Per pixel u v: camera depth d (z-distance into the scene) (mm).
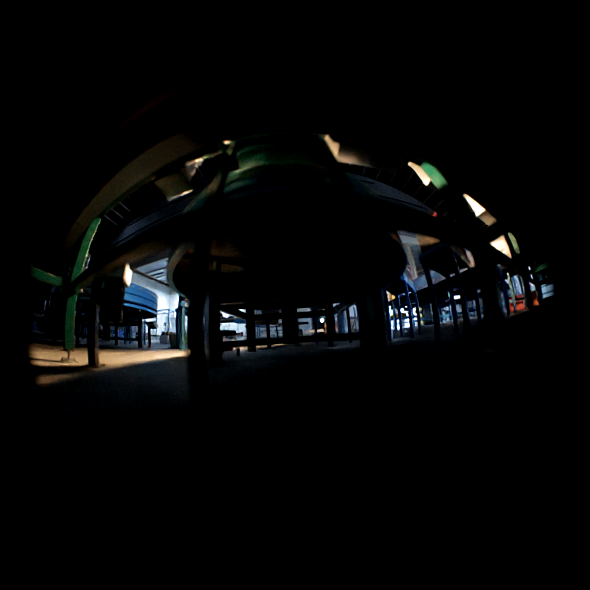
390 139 278
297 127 299
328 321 1919
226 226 310
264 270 354
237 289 1924
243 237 887
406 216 280
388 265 1291
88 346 361
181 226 283
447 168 275
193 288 346
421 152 274
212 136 283
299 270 352
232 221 297
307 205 281
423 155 284
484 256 260
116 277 502
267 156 539
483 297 295
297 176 502
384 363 312
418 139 219
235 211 282
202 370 324
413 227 301
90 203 221
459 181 301
